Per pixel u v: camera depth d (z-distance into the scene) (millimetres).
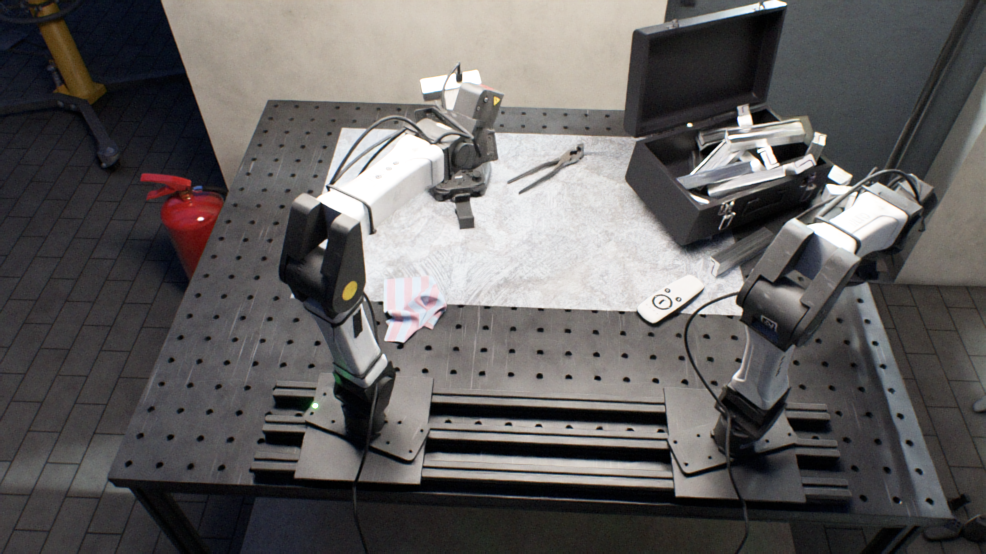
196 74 2145
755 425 1151
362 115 1858
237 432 1274
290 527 1837
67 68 3156
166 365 1365
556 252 1549
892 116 2388
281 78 2143
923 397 2352
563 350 1386
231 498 2134
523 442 1228
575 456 1244
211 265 1527
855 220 948
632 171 1587
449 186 1626
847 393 1324
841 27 2173
